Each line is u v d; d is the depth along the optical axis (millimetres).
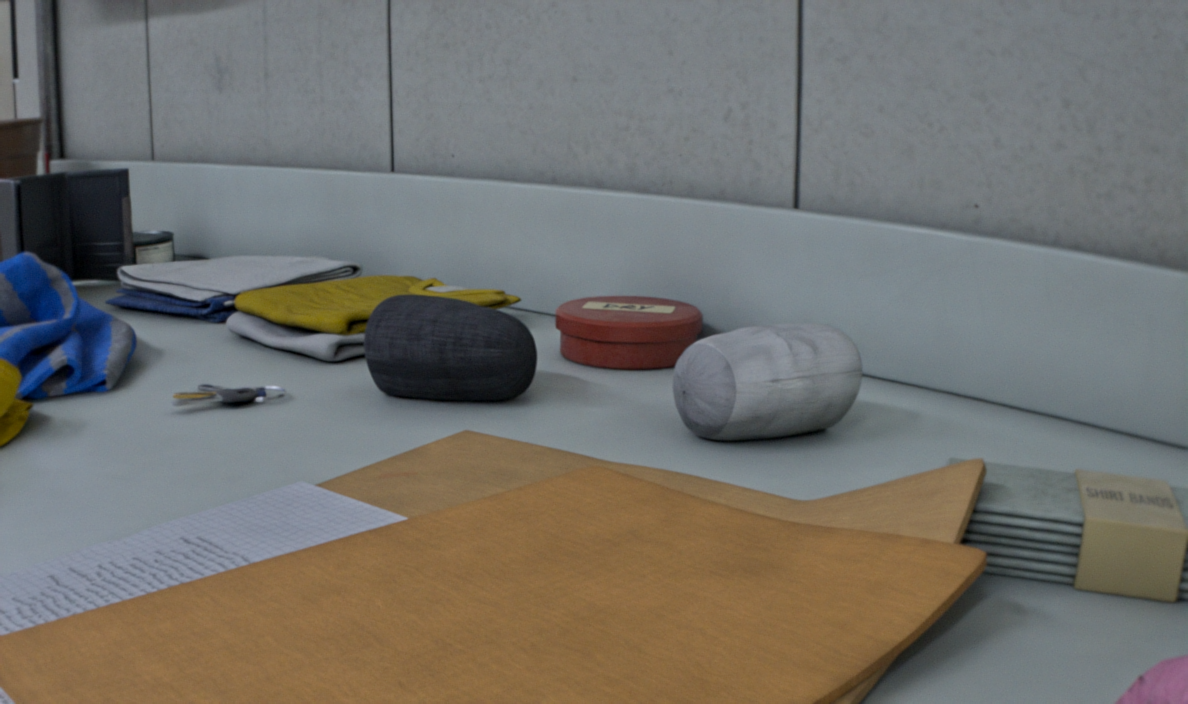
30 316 820
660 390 746
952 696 384
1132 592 449
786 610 421
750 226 811
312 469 612
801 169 795
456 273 1022
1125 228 646
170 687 379
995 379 713
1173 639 414
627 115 883
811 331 644
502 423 682
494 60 959
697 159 851
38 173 1506
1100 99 634
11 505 570
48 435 678
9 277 793
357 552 485
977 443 643
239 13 1172
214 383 778
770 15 776
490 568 466
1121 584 450
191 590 453
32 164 1318
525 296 974
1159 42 595
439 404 721
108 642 412
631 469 587
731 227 822
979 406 714
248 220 1208
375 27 1043
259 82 1176
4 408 661
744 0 787
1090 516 448
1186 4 574
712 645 401
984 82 684
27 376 762
